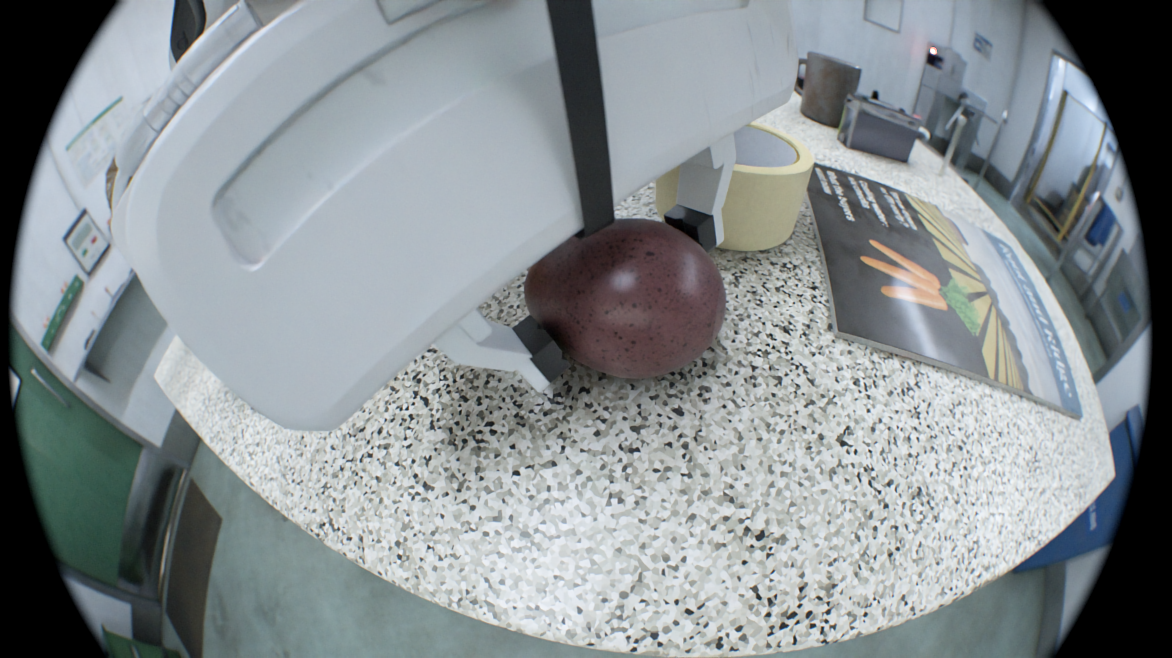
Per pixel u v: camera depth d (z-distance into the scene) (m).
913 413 0.098
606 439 0.119
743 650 0.066
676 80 0.063
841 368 0.119
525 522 0.104
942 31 0.879
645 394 0.128
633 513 0.102
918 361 0.111
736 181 0.138
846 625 0.060
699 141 0.077
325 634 0.531
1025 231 1.107
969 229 0.157
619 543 0.096
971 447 0.078
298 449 0.130
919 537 0.068
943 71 1.109
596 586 0.088
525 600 0.087
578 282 0.097
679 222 0.115
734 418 0.116
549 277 0.106
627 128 0.064
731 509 0.096
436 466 0.120
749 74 0.071
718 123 0.076
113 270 0.440
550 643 0.554
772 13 0.060
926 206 0.179
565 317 0.102
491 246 0.063
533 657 0.533
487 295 0.070
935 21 0.850
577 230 0.074
